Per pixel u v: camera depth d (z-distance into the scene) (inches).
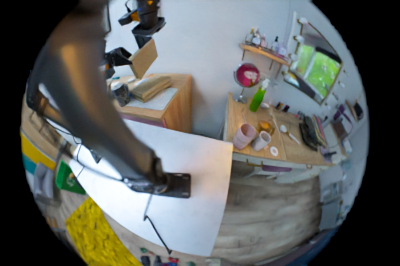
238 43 15.49
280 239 14.78
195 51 19.96
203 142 13.47
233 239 22.10
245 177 38.83
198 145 13.19
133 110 16.06
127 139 3.82
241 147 15.33
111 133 2.75
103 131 2.37
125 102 16.59
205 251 5.07
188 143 13.34
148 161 5.54
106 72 10.38
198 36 16.44
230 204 32.72
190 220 7.65
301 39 5.25
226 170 11.14
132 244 17.28
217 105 32.72
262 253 12.60
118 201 7.89
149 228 6.57
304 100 18.08
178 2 8.74
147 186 7.24
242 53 17.21
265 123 16.11
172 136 13.96
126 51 10.75
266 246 15.02
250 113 21.70
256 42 11.23
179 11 11.04
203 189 9.83
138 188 9.09
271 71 17.69
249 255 14.09
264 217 26.29
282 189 33.02
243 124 14.53
